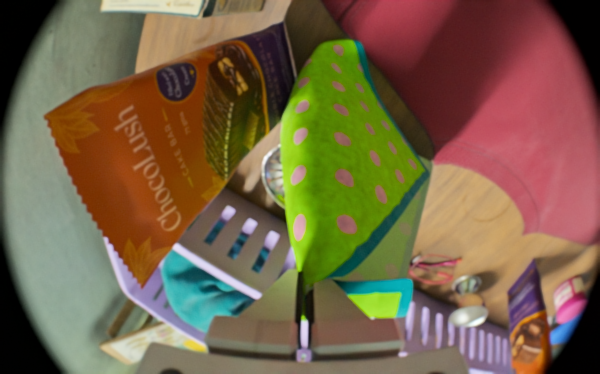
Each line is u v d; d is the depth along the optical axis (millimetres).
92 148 73
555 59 135
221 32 222
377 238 119
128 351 575
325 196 118
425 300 334
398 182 160
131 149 83
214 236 361
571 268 241
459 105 197
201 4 129
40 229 222
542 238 237
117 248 85
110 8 136
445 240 284
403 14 170
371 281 99
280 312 74
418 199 188
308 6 191
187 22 222
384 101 221
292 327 64
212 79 118
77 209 302
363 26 185
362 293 100
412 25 173
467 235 271
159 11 134
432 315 320
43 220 226
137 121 83
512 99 174
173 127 99
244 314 72
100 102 71
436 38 173
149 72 89
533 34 134
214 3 136
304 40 210
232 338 58
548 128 171
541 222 223
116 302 573
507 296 294
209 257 260
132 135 83
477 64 172
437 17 162
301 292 89
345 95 171
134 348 583
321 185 121
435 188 252
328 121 148
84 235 342
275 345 57
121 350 530
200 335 477
